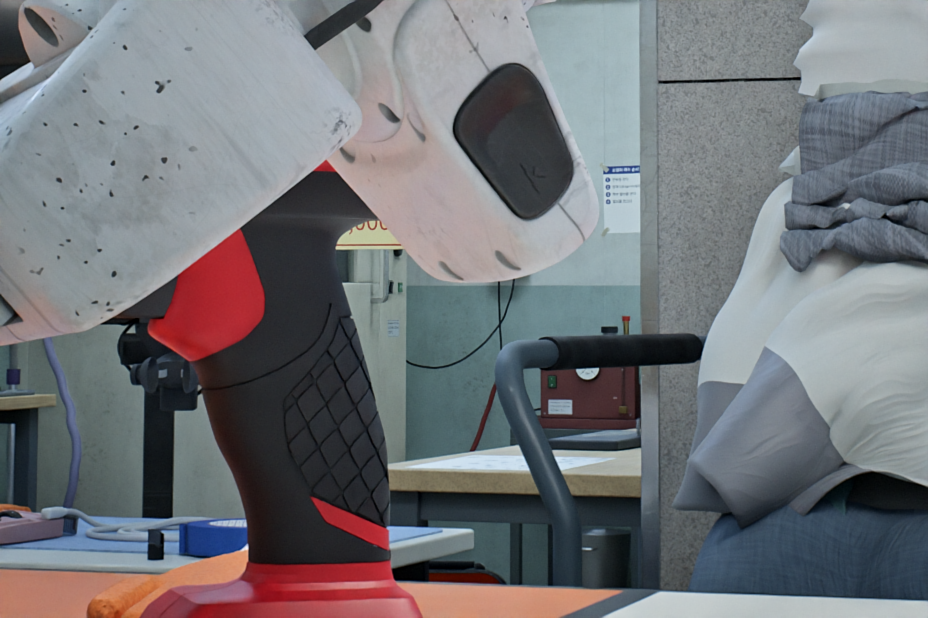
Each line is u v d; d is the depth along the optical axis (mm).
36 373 7227
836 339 2224
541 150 580
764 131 2945
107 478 7119
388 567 854
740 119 2955
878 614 1383
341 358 853
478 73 575
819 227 2302
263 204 486
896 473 2173
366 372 859
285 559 841
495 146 576
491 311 8540
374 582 846
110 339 7160
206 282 843
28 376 7234
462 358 8557
